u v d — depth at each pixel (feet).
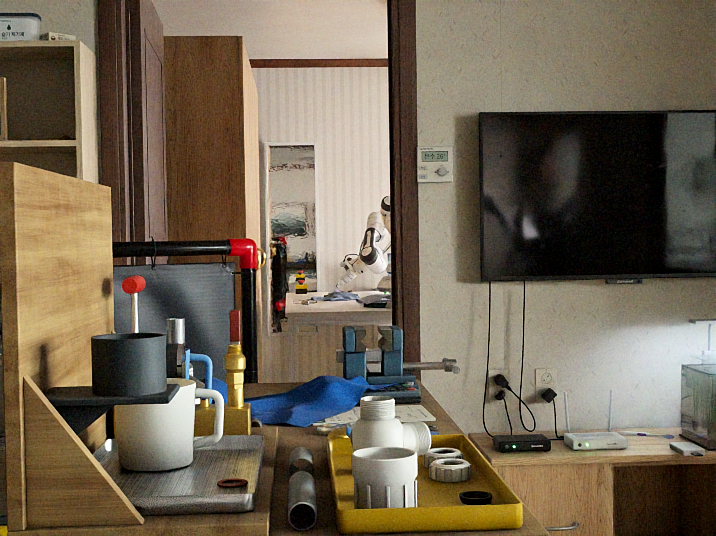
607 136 11.319
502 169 11.261
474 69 11.475
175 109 15.343
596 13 11.537
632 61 11.577
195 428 5.107
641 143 11.344
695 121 11.372
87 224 4.733
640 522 11.634
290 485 4.065
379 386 6.584
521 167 11.273
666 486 11.640
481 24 11.465
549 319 11.606
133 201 11.562
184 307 8.960
